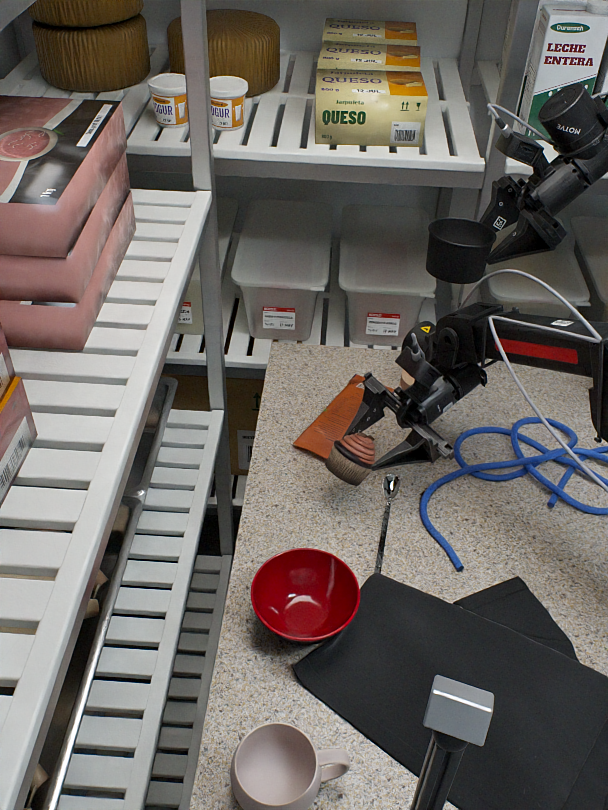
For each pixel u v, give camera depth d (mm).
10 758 497
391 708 849
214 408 1380
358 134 1214
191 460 1282
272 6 1528
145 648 1376
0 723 515
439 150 1220
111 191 889
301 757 795
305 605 939
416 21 1529
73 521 645
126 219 958
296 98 1370
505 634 903
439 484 1095
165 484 1245
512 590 968
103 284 876
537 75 1190
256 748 797
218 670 882
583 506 1067
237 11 1403
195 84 1001
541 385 1278
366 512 1064
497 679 868
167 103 1226
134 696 973
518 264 1482
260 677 877
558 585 981
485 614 941
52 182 742
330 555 936
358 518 1055
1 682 542
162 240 1000
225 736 826
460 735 520
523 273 870
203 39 965
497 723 825
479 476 1111
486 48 1555
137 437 767
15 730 511
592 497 1095
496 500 1086
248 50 1304
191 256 974
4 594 589
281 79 1440
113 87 1360
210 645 1495
